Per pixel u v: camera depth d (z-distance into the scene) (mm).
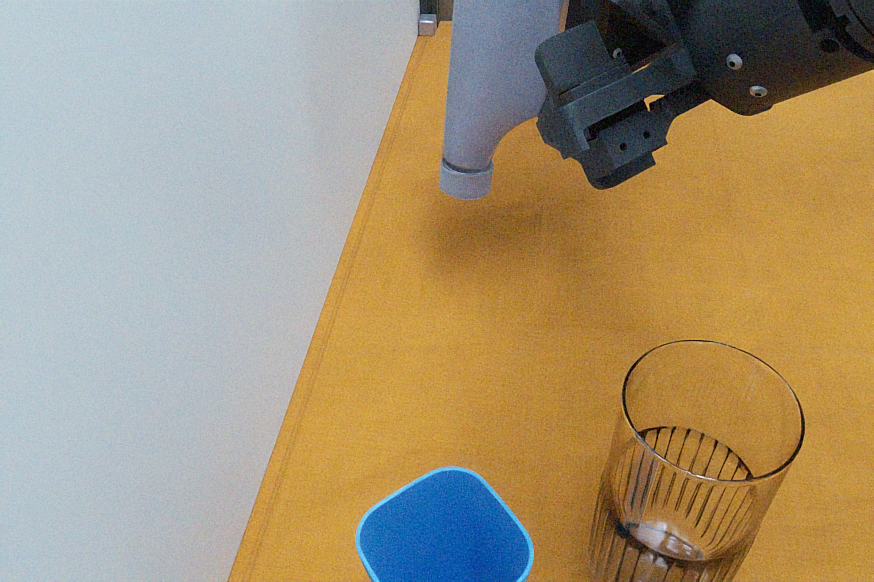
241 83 379
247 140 392
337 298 562
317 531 429
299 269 494
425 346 525
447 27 871
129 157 282
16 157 221
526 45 435
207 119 344
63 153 243
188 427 348
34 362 236
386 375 508
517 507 435
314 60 492
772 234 595
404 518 345
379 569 345
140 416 304
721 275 564
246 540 427
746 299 546
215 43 346
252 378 425
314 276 529
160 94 301
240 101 379
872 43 226
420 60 817
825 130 695
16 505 232
